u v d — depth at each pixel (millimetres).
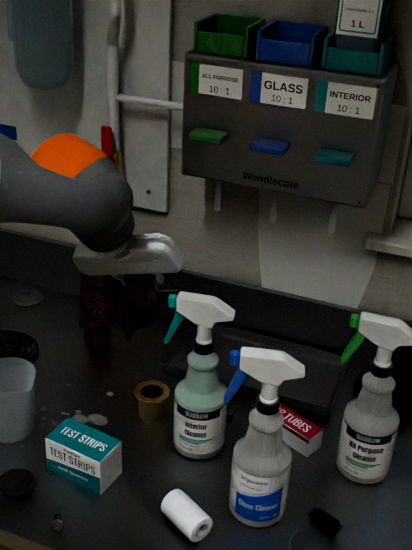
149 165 1493
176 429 1266
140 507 1175
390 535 1148
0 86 1538
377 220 1388
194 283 1586
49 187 1059
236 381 1058
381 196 1364
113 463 1202
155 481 1225
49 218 1081
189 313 1166
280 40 1273
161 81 1401
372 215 1387
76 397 1404
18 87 1523
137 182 1522
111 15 1283
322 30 1204
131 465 1255
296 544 1125
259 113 1238
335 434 1346
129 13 1364
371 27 1134
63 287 1727
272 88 1210
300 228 1453
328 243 1446
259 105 1232
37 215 1071
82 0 1386
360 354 1514
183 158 1328
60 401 1392
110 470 1199
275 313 1545
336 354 1523
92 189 1095
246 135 1264
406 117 1284
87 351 1536
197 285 1585
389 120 1297
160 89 1410
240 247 1523
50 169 1127
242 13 1307
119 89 1441
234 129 1267
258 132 1254
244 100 1238
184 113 1288
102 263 1334
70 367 1485
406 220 1455
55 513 1144
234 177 1308
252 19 1274
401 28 1223
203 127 1287
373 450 1199
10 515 1149
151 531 1134
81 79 1462
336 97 1179
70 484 1211
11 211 1052
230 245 1529
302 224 1448
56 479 1219
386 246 1367
